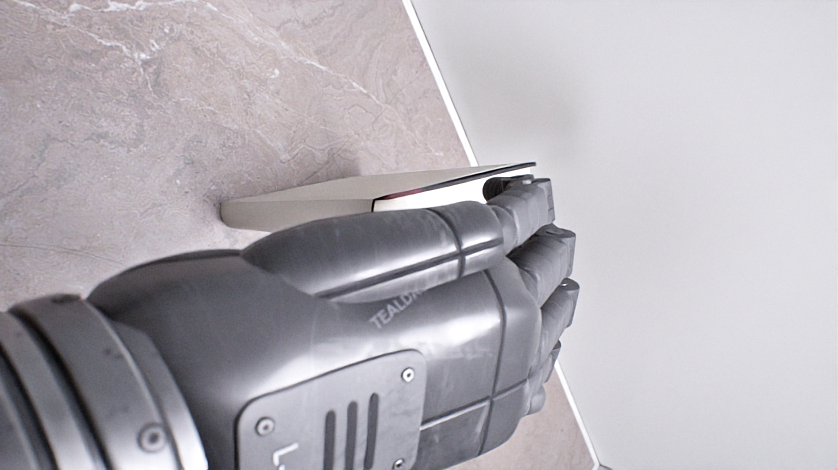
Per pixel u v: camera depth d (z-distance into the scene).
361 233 0.101
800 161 0.382
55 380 0.062
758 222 0.434
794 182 0.395
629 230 0.533
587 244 0.586
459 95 0.571
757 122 0.385
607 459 0.876
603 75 0.444
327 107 0.459
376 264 0.099
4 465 0.053
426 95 0.549
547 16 0.444
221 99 0.389
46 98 0.310
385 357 0.096
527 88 0.505
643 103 0.436
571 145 0.513
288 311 0.088
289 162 0.433
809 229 0.409
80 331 0.069
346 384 0.091
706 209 0.459
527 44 0.474
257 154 0.412
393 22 0.511
